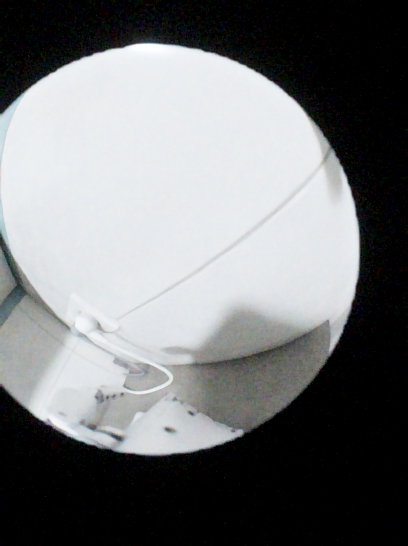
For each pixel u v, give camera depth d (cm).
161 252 9.6
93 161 7.2
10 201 12.3
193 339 16.2
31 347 29.5
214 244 8.1
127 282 12.8
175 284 11.2
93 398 5.2
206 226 7.6
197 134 5.1
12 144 7.3
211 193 6.6
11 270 33.0
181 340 17.3
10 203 12.5
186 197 7.1
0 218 16.3
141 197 7.8
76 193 8.9
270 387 8.8
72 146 6.9
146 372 32.7
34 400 15.6
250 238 7.1
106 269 12.7
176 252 9.3
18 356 24.2
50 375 27.5
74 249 12.6
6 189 11.3
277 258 7.1
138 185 7.4
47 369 28.3
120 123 5.6
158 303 13.3
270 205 5.8
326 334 6.2
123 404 26.5
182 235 8.4
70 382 29.9
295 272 7.1
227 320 12.0
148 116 5.1
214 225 7.5
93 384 33.6
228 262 8.5
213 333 14.1
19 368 21.4
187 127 5.0
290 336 11.2
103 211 9.1
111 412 25.4
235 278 9.0
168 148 5.9
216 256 8.7
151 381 28.4
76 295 18.5
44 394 20.8
